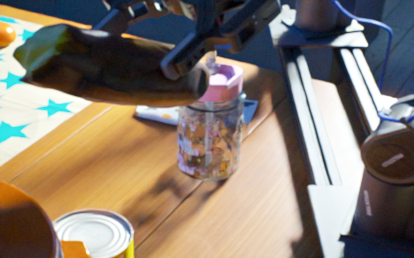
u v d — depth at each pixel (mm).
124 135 1012
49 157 964
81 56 545
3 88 1108
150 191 909
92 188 912
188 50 573
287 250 826
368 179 762
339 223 814
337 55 1204
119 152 978
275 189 919
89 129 1022
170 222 861
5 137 999
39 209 546
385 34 2935
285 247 830
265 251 824
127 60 568
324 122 1053
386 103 1101
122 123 1037
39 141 995
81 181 923
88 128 1024
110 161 960
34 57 549
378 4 2587
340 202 845
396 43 2870
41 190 906
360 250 778
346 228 800
